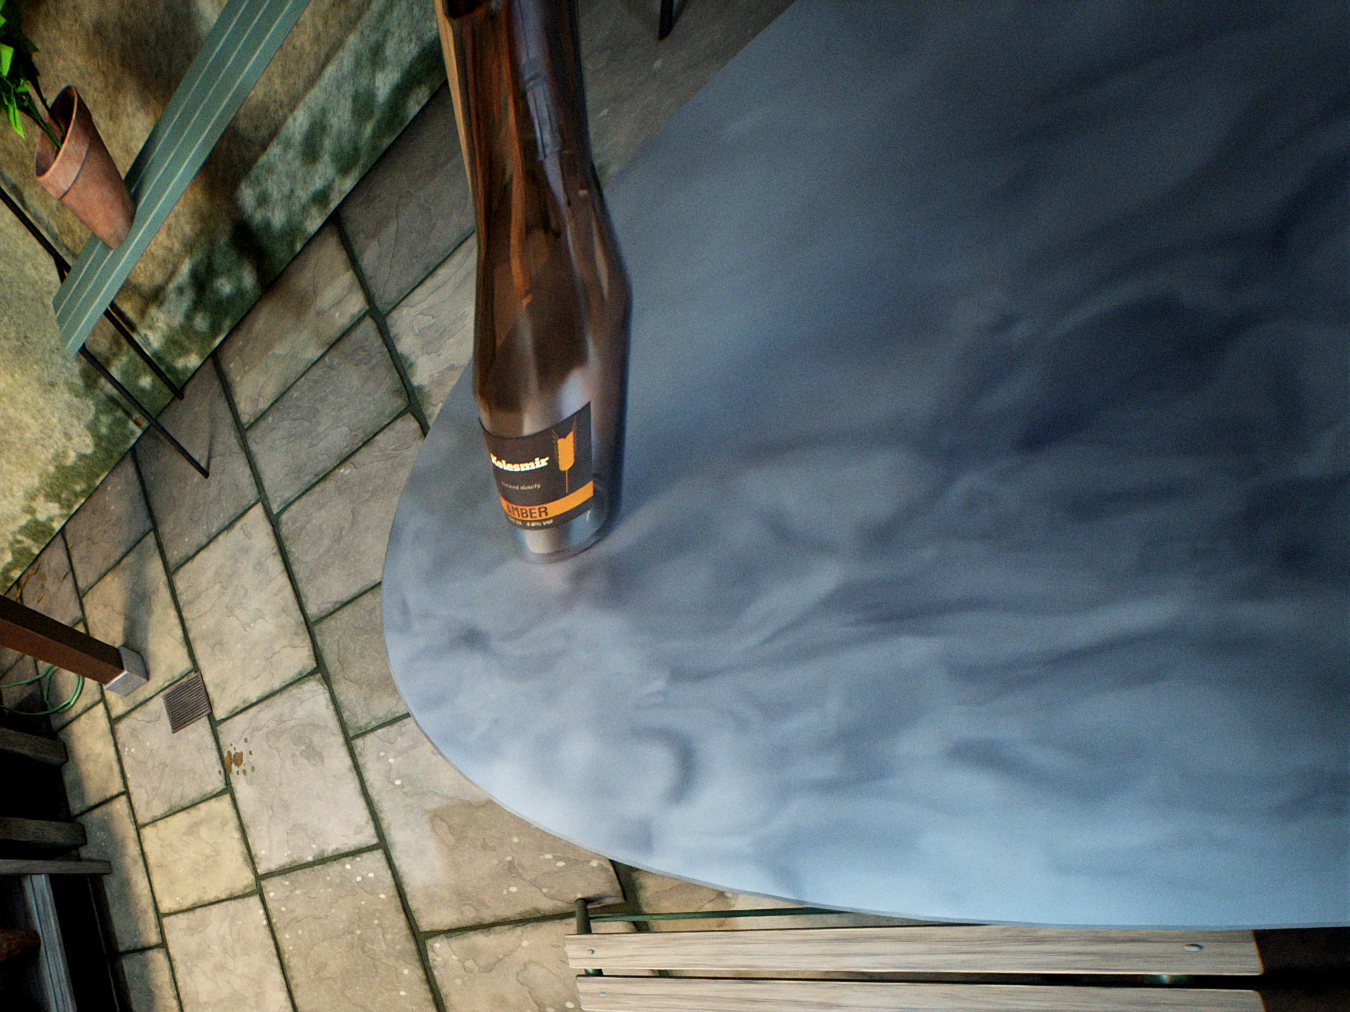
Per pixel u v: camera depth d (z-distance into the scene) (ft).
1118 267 0.589
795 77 0.743
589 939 1.715
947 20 0.659
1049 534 0.621
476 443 1.021
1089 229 0.600
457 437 1.043
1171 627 0.574
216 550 4.724
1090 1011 1.137
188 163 2.836
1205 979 1.842
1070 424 0.611
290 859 4.287
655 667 0.856
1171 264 0.570
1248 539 0.546
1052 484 0.619
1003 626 0.643
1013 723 0.640
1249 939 1.025
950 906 0.673
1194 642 0.566
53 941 5.033
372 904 3.835
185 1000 5.109
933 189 0.669
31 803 6.869
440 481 1.066
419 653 1.101
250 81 2.601
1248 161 0.542
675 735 0.842
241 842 4.616
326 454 3.995
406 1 3.065
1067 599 0.615
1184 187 0.564
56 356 4.527
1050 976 2.049
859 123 0.706
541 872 3.136
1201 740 0.565
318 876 4.122
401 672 1.127
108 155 2.870
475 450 1.023
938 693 0.675
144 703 5.427
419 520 1.095
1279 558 0.537
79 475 5.652
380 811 3.781
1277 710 0.539
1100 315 0.597
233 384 4.556
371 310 3.761
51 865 5.171
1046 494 0.622
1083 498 0.606
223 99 2.654
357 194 3.787
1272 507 0.538
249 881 4.570
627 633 0.878
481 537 1.019
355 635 3.877
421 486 1.091
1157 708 0.580
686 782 0.834
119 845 5.709
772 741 0.772
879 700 0.707
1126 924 0.595
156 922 5.358
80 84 3.150
